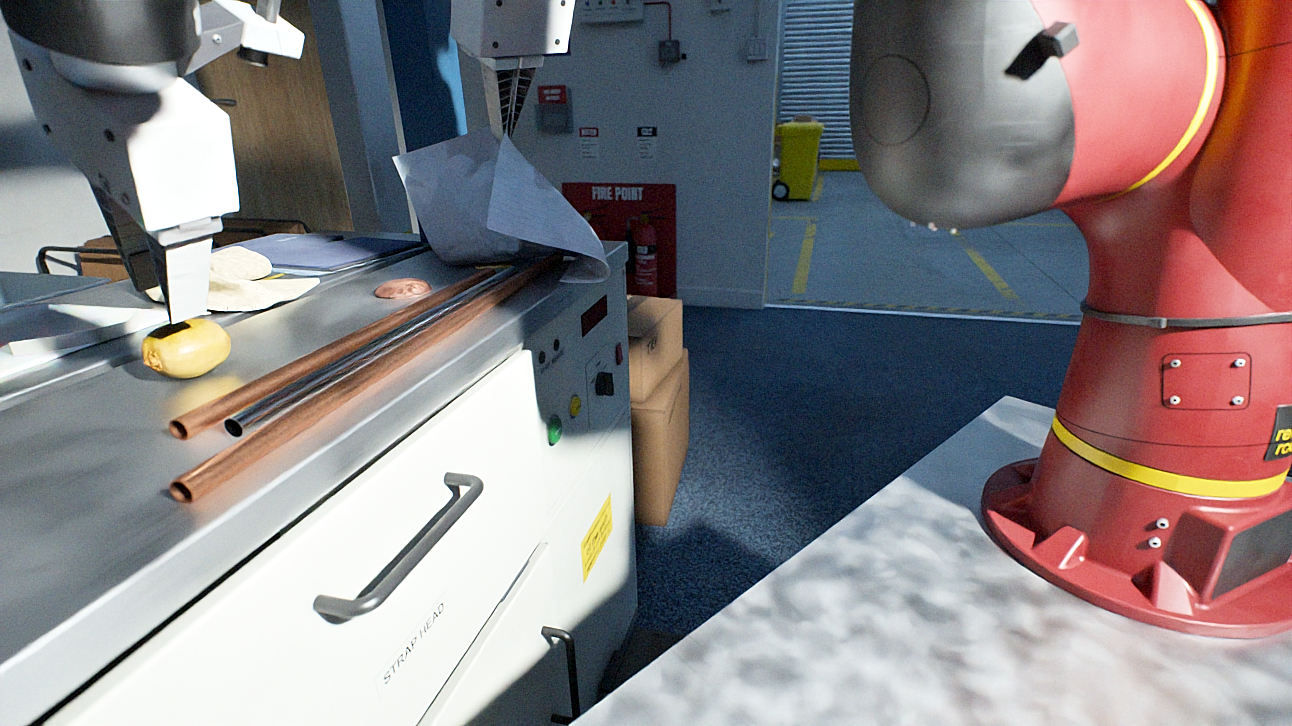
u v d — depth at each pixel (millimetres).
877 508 537
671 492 1653
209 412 408
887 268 4016
